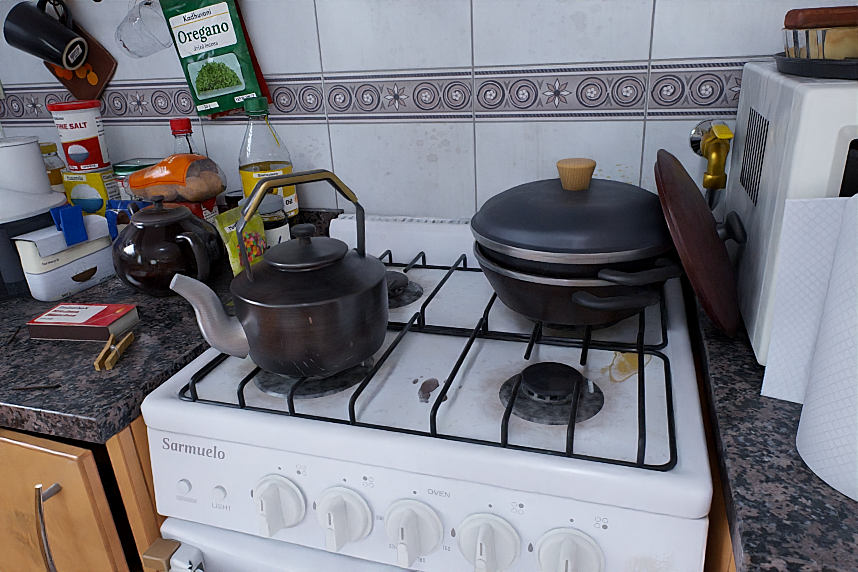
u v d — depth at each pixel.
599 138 0.912
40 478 0.652
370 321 0.621
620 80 0.873
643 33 0.843
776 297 0.552
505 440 0.537
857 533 0.418
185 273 0.841
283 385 0.662
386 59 0.962
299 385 0.609
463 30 0.912
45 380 0.671
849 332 0.423
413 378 0.666
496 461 0.521
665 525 0.498
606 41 0.860
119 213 1.010
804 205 0.495
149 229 0.834
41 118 1.210
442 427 0.581
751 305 0.634
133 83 1.117
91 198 1.064
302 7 0.971
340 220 1.011
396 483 0.567
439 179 1.011
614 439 0.551
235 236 0.818
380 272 0.640
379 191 1.051
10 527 0.715
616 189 0.711
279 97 1.041
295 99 1.033
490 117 0.948
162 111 1.121
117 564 0.671
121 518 0.903
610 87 0.880
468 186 1.000
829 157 0.505
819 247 0.512
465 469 0.531
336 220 1.012
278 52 1.012
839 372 0.435
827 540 0.413
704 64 0.834
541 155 0.946
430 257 0.972
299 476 0.600
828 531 0.421
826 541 0.413
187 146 1.134
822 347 0.454
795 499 0.450
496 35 0.900
